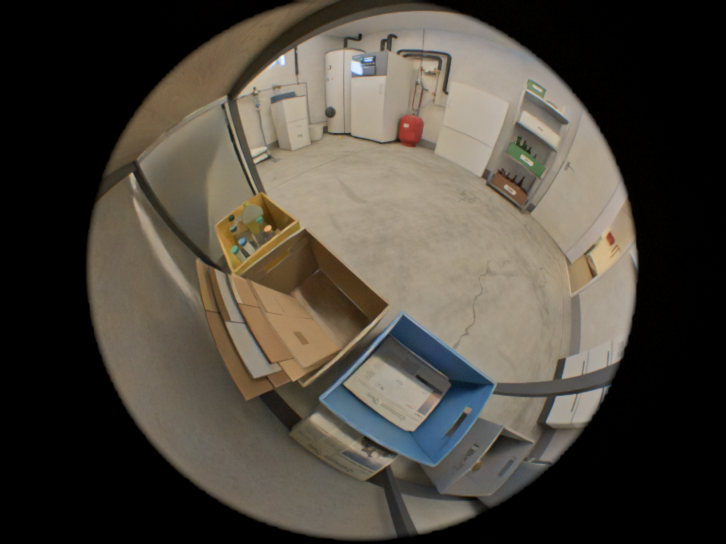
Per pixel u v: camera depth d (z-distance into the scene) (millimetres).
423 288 746
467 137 1308
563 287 736
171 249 355
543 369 420
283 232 518
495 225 1051
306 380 314
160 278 230
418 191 1185
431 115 1477
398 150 1744
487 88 593
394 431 321
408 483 198
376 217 987
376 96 1236
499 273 802
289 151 1759
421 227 959
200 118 212
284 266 567
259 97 1023
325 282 738
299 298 692
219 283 282
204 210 555
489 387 274
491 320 649
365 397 431
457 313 678
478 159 1425
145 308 120
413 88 1238
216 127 320
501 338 591
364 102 1395
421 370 479
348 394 442
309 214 994
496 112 747
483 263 836
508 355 535
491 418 360
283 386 492
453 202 1148
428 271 796
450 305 700
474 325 642
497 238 968
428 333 358
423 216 1017
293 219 551
